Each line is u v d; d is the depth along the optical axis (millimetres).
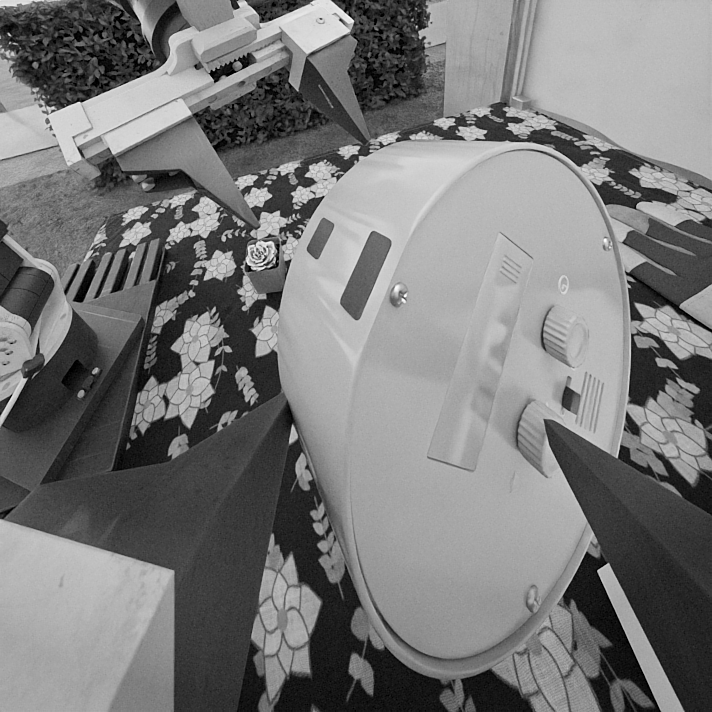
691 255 351
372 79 2180
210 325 407
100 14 1605
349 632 207
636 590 51
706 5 404
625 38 512
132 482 58
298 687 195
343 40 186
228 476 59
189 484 57
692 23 420
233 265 483
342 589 222
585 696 178
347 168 639
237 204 134
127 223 620
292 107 2087
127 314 382
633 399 276
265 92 2084
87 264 493
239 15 169
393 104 2282
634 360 298
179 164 133
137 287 430
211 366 364
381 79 2178
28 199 2095
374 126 2064
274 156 1979
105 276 473
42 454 277
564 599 203
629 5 496
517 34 652
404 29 2016
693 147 464
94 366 335
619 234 394
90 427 299
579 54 589
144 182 145
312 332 77
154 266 470
